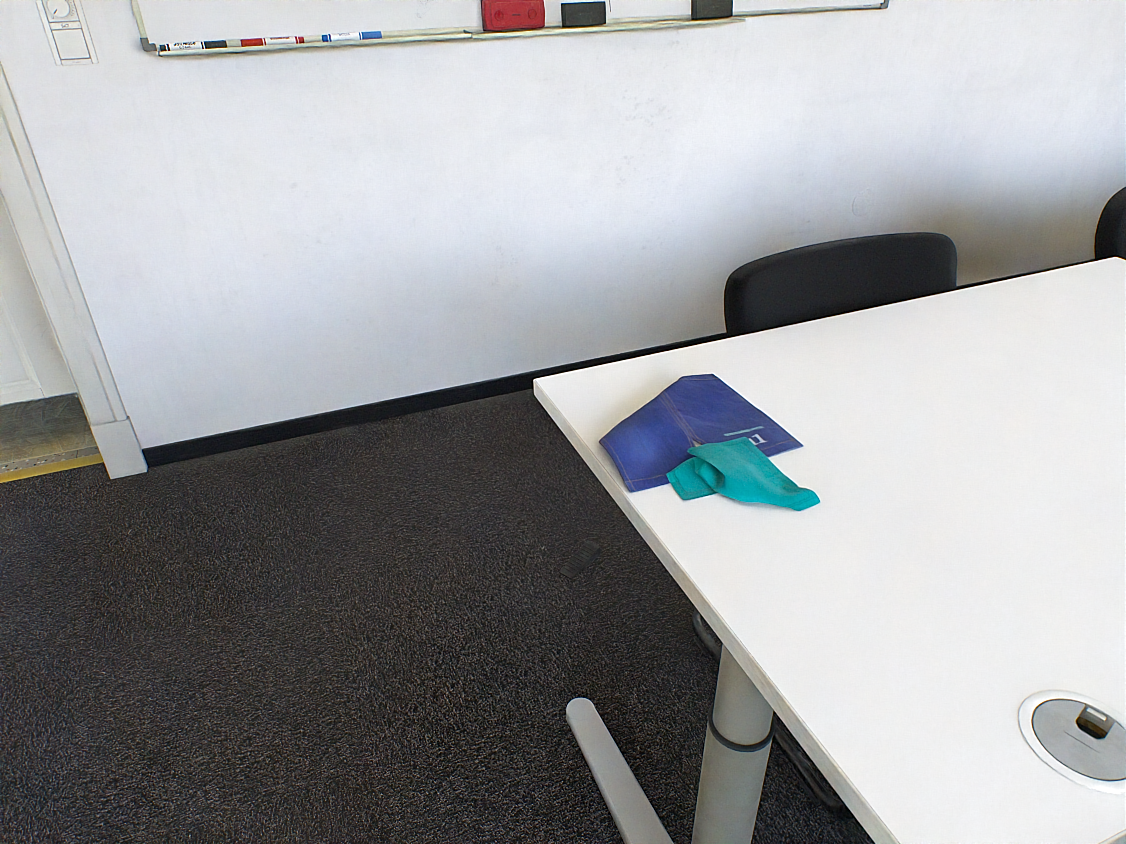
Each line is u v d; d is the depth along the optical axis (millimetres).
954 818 589
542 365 2545
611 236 2407
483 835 1323
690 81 2255
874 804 599
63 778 1418
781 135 2454
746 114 2373
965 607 768
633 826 1287
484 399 2513
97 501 2091
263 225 2017
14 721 1520
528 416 2426
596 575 1841
